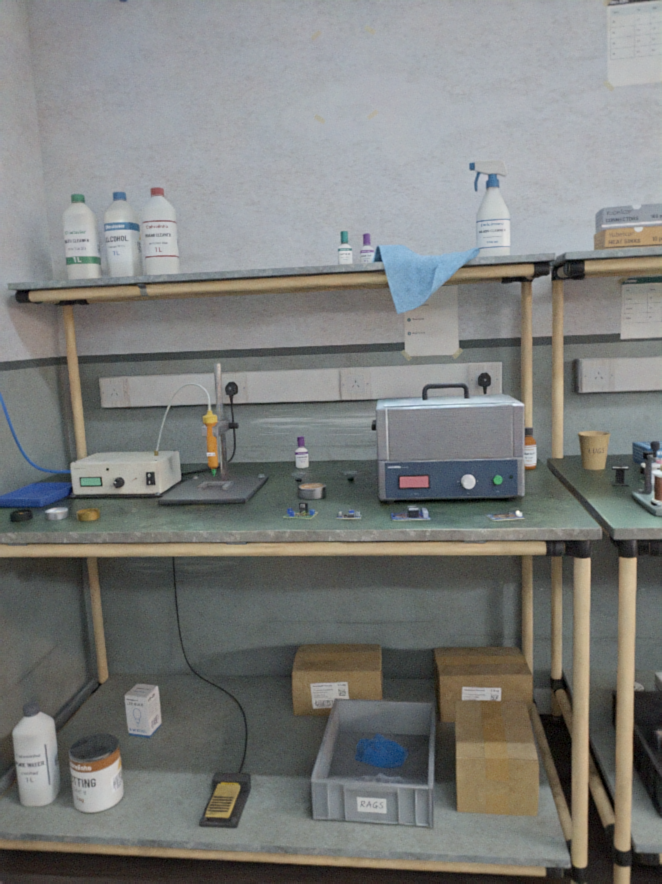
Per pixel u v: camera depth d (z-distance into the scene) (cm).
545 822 149.3
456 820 151.1
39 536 141.5
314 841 146.7
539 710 212.6
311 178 198.2
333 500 157.2
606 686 195.3
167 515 150.5
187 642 224.4
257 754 177.9
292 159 198.0
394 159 194.7
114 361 213.2
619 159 187.9
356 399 202.8
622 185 188.7
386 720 182.4
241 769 171.1
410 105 192.1
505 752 152.1
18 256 193.3
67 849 152.7
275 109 196.5
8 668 184.0
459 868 142.2
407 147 193.8
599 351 195.9
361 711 183.1
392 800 149.6
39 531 142.2
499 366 195.7
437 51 189.2
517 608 209.8
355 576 214.4
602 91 185.9
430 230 196.4
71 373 207.7
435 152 193.2
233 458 213.3
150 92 199.9
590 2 183.0
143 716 186.6
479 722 164.2
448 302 198.6
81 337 213.3
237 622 221.3
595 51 184.6
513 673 186.2
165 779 169.5
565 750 194.2
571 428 200.0
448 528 131.7
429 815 148.8
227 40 195.2
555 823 148.9
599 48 184.4
